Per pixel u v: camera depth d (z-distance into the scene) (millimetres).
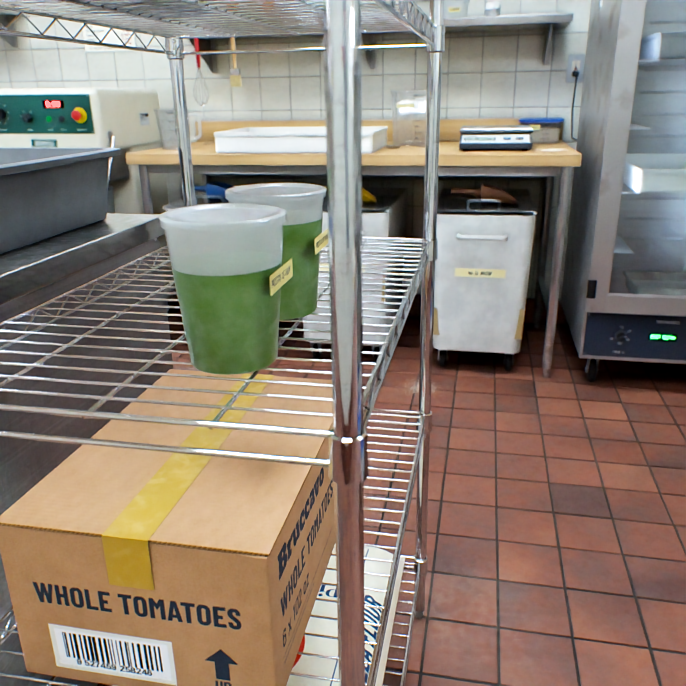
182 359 3078
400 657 1433
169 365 1408
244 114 3415
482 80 3141
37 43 3506
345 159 452
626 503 1954
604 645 1458
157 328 1341
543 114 3138
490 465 2162
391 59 3189
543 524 1865
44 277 980
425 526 1452
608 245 2450
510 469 2137
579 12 2971
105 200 1268
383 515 1921
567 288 3115
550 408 2545
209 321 626
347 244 472
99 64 3478
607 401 2599
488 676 1385
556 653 1438
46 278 985
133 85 3480
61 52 3497
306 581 800
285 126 3368
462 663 1417
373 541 1804
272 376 1046
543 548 1767
